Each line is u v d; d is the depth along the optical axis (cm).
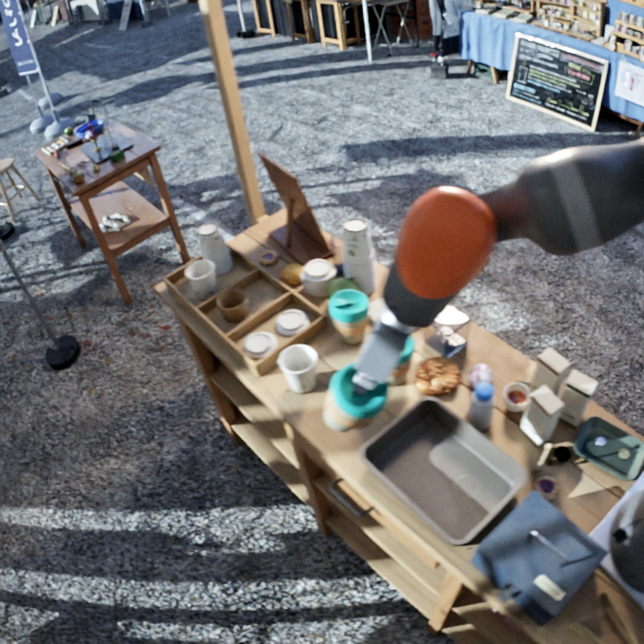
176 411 231.0
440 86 452.3
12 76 851.9
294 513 191.7
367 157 364.1
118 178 244.9
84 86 633.0
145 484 206.3
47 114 538.0
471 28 421.3
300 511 191.9
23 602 168.5
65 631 160.4
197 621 163.5
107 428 230.4
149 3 1113.3
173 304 149.4
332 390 85.0
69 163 254.8
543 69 380.3
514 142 362.4
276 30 627.0
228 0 924.2
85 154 258.7
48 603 168.7
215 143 413.2
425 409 111.5
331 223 315.4
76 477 211.6
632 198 57.3
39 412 239.8
